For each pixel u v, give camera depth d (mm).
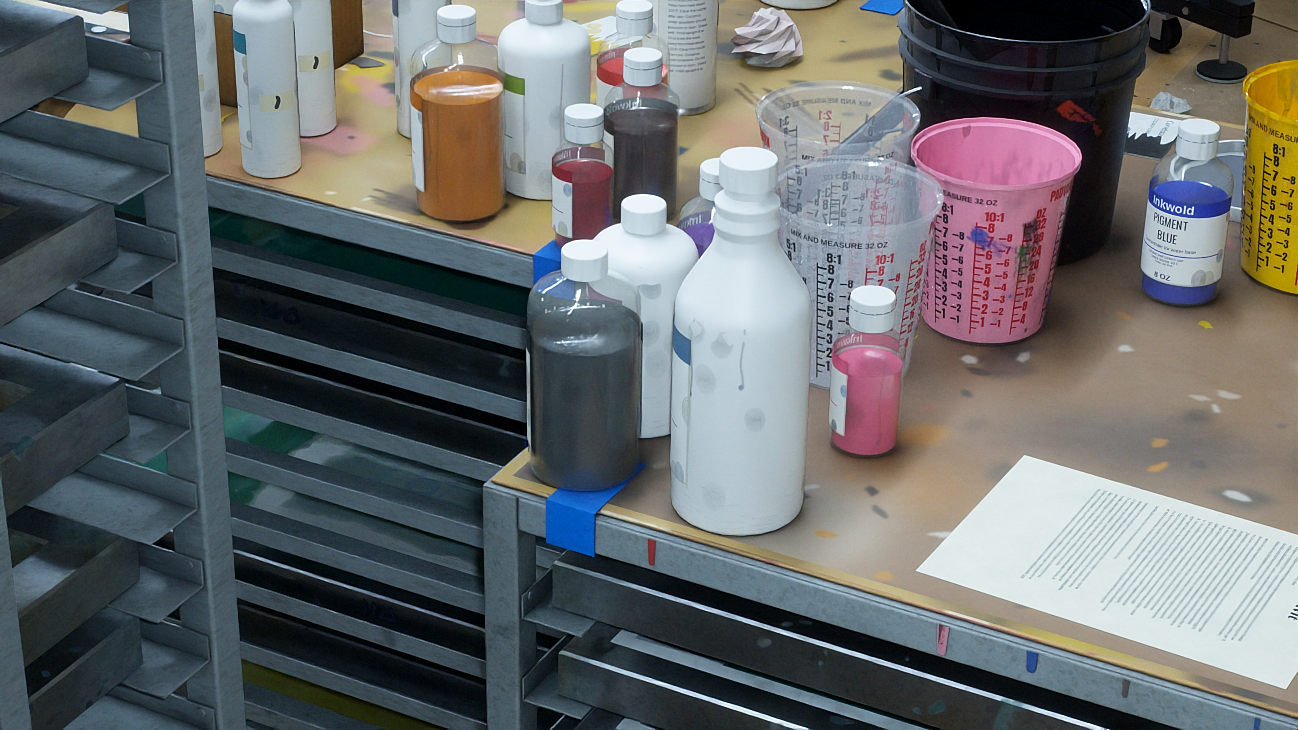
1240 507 1687
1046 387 1826
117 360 1494
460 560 2420
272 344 2210
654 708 1739
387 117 2236
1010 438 1762
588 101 2075
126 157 1468
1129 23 2006
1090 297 1951
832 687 1664
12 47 1370
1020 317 1872
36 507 1562
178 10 1423
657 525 1658
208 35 2110
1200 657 1536
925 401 1805
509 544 1714
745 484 1625
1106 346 1882
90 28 1626
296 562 2346
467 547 2440
